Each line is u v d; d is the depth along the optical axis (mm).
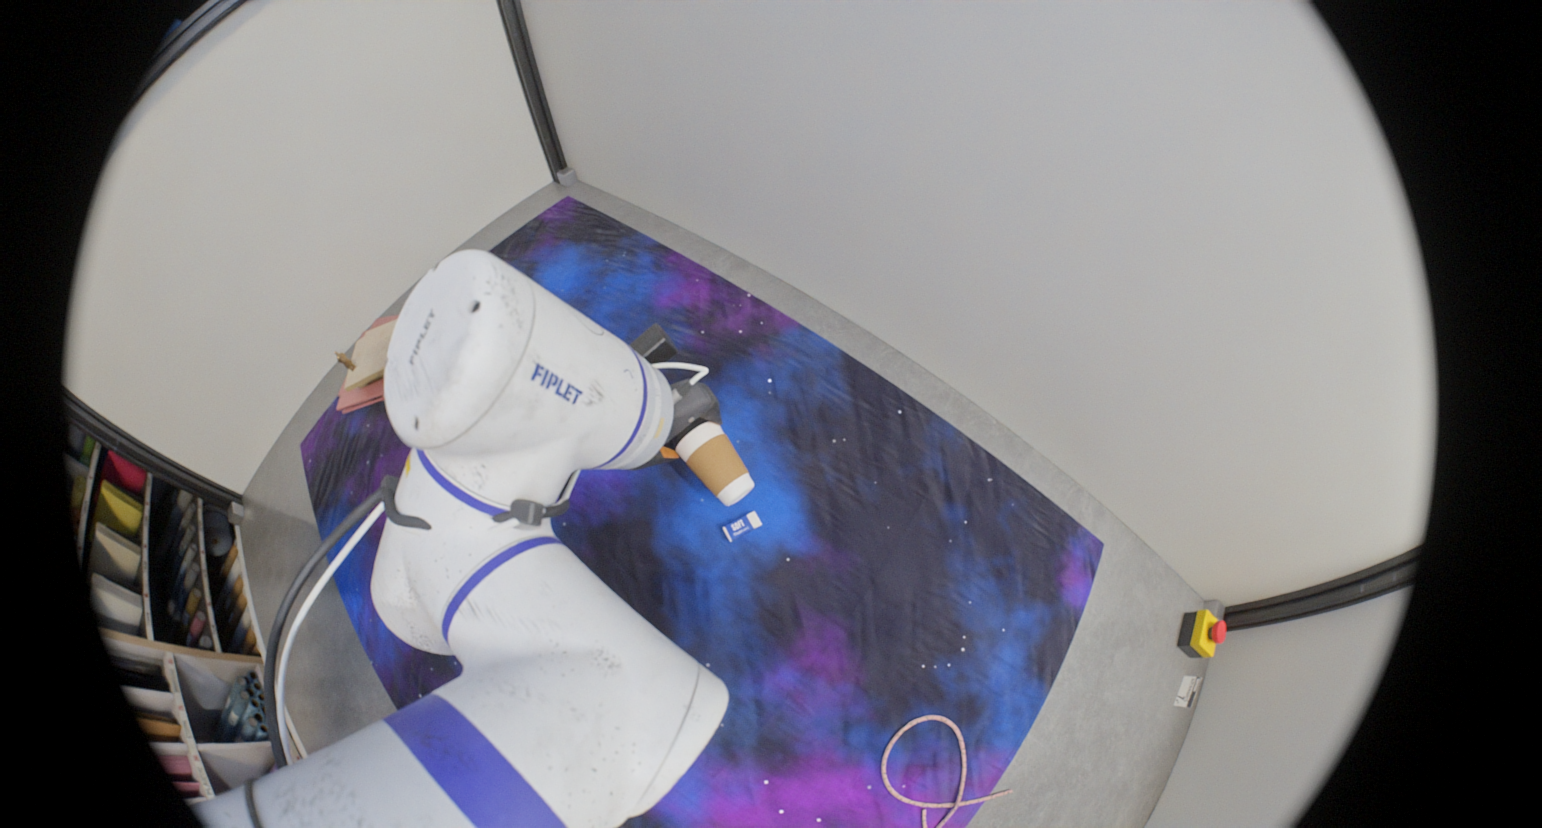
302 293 448
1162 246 216
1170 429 308
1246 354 185
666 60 433
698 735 134
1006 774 293
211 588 513
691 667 171
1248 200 119
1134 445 365
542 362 159
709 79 426
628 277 670
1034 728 320
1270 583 215
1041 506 471
